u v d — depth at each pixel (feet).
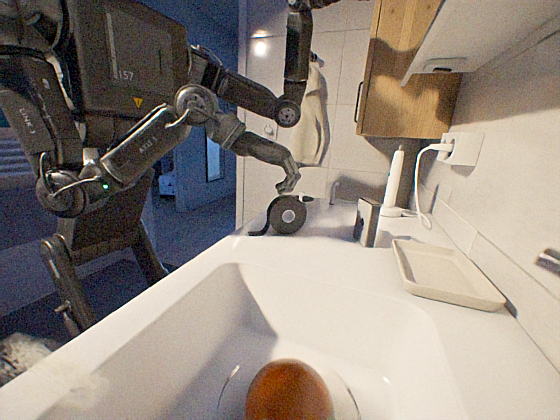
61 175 1.423
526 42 1.318
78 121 1.735
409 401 0.958
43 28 1.436
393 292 1.174
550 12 1.071
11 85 1.309
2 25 1.224
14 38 1.257
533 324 0.952
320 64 3.831
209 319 1.234
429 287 1.103
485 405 0.686
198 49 2.383
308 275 1.277
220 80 2.455
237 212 5.073
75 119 1.739
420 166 3.386
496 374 0.781
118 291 5.445
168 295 1.066
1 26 1.221
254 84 2.555
